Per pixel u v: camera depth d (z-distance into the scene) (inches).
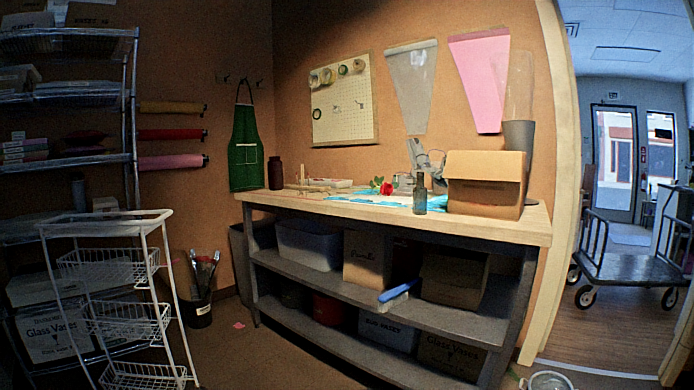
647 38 39.78
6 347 34.88
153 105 59.88
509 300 33.46
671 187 34.40
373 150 64.45
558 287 35.84
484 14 38.97
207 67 72.61
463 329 29.50
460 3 41.92
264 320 70.34
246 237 63.32
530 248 22.03
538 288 38.02
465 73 44.44
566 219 33.42
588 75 111.96
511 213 25.40
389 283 45.46
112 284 45.78
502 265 43.92
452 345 35.17
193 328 64.96
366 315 48.58
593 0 44.32
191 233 74.08
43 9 32.29
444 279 34.54
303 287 61.35
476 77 42.94
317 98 74.24
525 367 37.60
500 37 37.38
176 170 69.86
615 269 42.91
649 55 48.66
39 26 31.85
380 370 39.29
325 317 54.47
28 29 28.37
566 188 33.12
